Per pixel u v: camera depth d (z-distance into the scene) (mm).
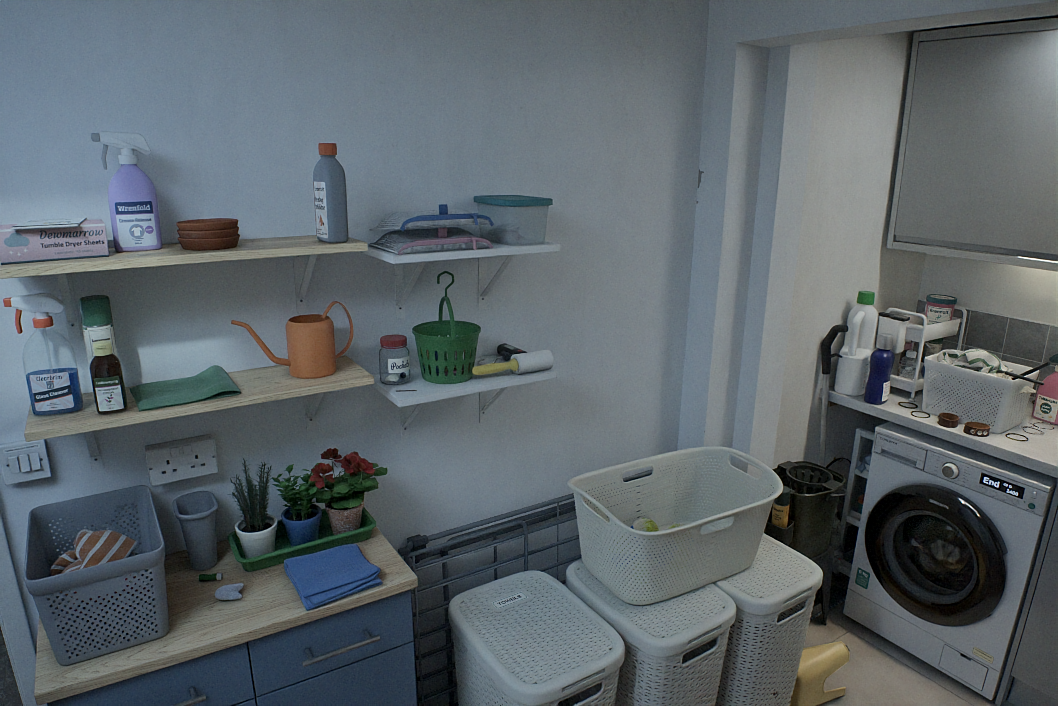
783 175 2129
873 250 2684
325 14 1492
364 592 1465
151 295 1442
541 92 1827
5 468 1344
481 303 1882
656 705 1785
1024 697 2228
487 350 1933
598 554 1922
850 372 2605
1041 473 2127
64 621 1187
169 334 1480
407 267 1744
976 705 2266
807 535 2488
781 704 2097
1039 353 2572
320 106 1535
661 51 2007
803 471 2693
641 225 2125
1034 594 2125
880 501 2495
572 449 2194
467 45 1685
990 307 2713
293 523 1578
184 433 1546
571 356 2100
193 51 1373
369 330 1730
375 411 1792
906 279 2871
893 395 2632
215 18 1379
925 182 2515
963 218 2417
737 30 1988
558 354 2071
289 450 1691
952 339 2855
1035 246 2229
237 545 1613
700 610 1848
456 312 1851
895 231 2643
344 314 1685
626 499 2146
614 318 2156
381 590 1479
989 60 2260
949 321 2593
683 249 2245
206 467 1549
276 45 1454
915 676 2412
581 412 2176
